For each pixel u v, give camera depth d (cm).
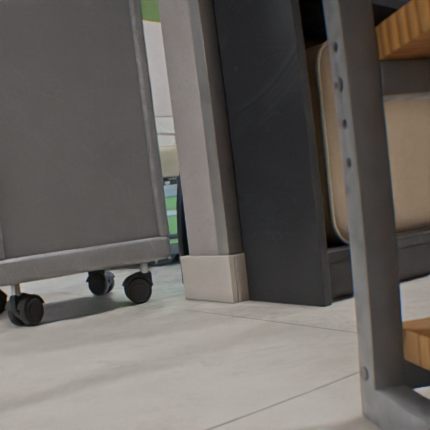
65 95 91.7
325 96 80.4
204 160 91.8
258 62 79.3
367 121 32.3
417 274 92.1
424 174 92.8
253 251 87.9
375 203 32.9
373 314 33.7
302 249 78.4
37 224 90.2
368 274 33.4
